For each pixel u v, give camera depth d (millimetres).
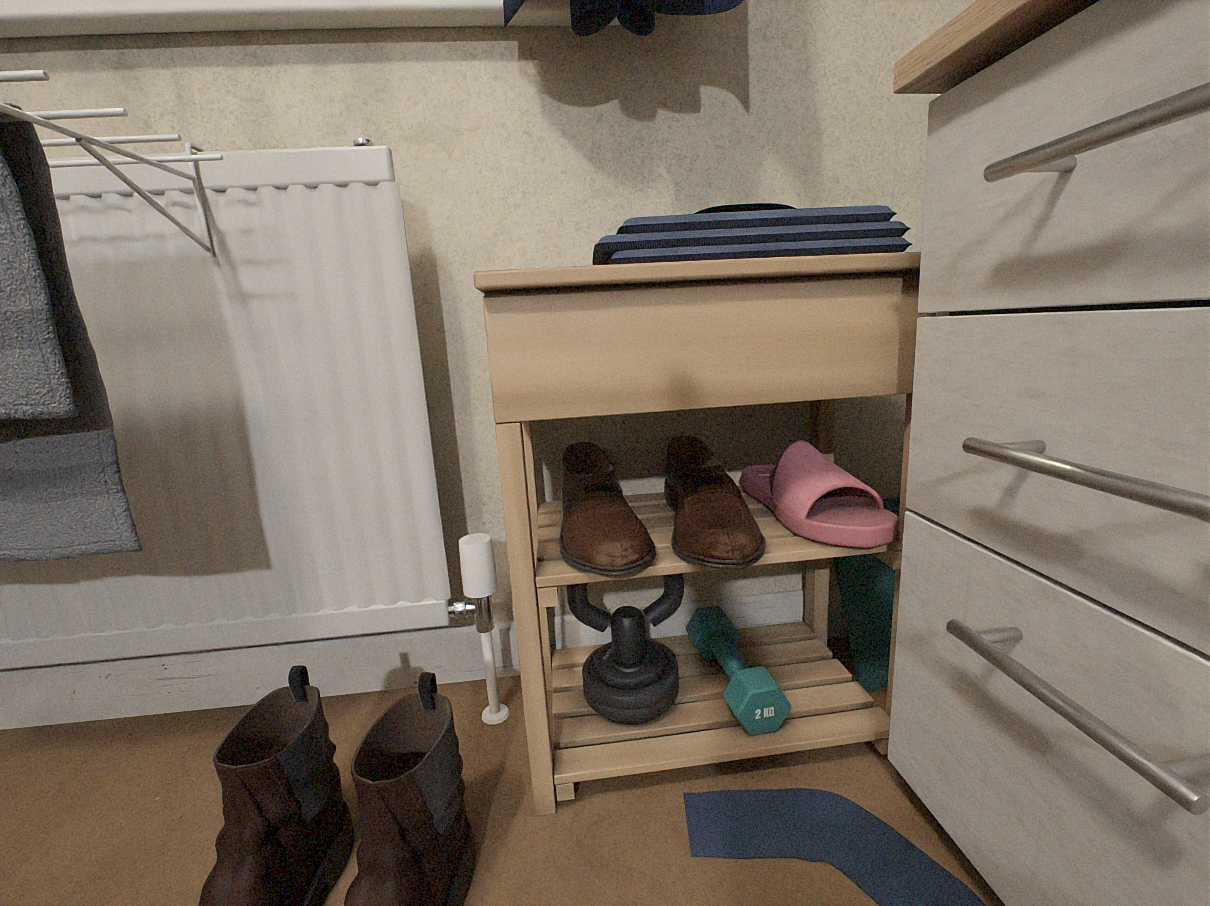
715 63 718
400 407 665
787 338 520
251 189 597
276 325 631
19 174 416
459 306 746
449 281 738
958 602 460
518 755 691
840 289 515
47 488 465
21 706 779
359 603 705
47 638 670
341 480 670
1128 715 321
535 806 597
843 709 680
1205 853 283
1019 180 368
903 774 556
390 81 681
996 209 389
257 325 623
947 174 434
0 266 397
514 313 487
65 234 585
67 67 639
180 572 677
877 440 855
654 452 819
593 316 496
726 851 544
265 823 463
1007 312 477
